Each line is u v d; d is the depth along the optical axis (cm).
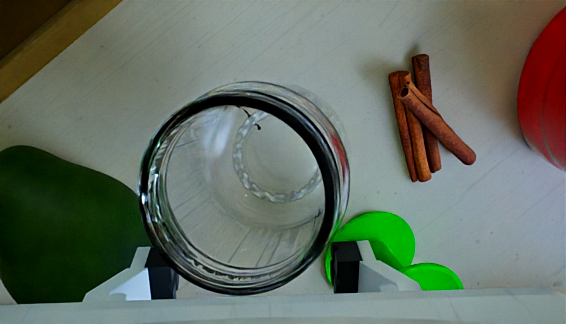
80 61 30.1
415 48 35.2
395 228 40.0
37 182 28.2
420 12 34.4
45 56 29.6
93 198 28.4
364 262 20.4
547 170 42.2
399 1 33.7
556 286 47.6
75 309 16.5
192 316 16.2
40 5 96.2
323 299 16.9
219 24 31.3
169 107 32.4
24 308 16.6
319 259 39.7
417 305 16.6
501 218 42.9
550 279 47.1
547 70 35.3
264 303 16.7
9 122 30.3
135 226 29.1
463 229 42.2
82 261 27.6
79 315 16.2
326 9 32.7
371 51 34.5
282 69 33.4
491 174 40.9
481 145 39.6
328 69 34.2
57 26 29.2
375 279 19.9
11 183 28.0
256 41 32.3
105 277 28.1
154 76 31.5
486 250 43.7
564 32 34.9
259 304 16.7
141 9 29.9
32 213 27.6
